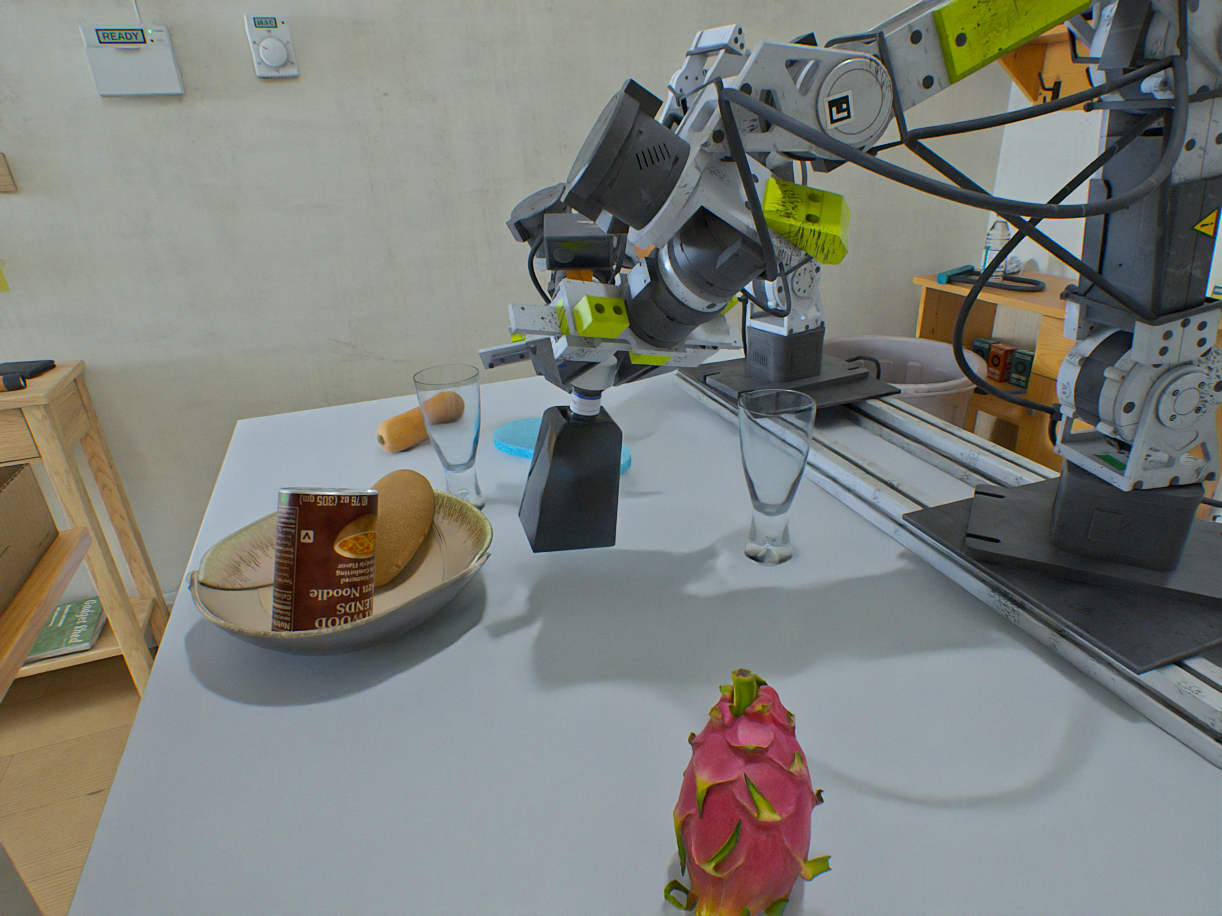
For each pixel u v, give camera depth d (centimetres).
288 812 45.0
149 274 163.2
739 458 89.8
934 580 64.5
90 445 166.7
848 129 38.9
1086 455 56.4
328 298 178.3
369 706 53.1
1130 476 52.3
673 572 67.4
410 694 54.1
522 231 72.8
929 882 39.1
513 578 67.6
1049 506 64.5
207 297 169.0
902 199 225.9
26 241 153.2
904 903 38.1
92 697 177.4
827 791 44.7
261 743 50.2
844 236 41.3
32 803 149.1
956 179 41.1
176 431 177.7
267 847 42.8
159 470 179.8
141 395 172.0
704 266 43.6
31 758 160.2
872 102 38.5
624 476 86.5
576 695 53.2
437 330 190.6
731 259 41.2
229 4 150.0
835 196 42.3
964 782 44.9
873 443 92.2
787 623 59.8
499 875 40.5
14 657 48.9
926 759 46.6
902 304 241.6
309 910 39.2
